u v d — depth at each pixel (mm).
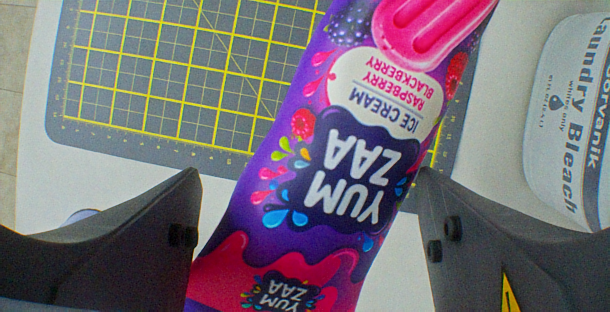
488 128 364
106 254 85
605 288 55
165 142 355
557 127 307
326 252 142
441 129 360
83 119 350
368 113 134
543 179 327
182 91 350
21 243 58
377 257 378
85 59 343
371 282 381
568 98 297
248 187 142
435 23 136
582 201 273
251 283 143
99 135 353
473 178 370
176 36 343
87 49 341
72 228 91
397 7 133
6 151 1250
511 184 372
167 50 344
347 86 135
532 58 355
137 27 340
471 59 352
